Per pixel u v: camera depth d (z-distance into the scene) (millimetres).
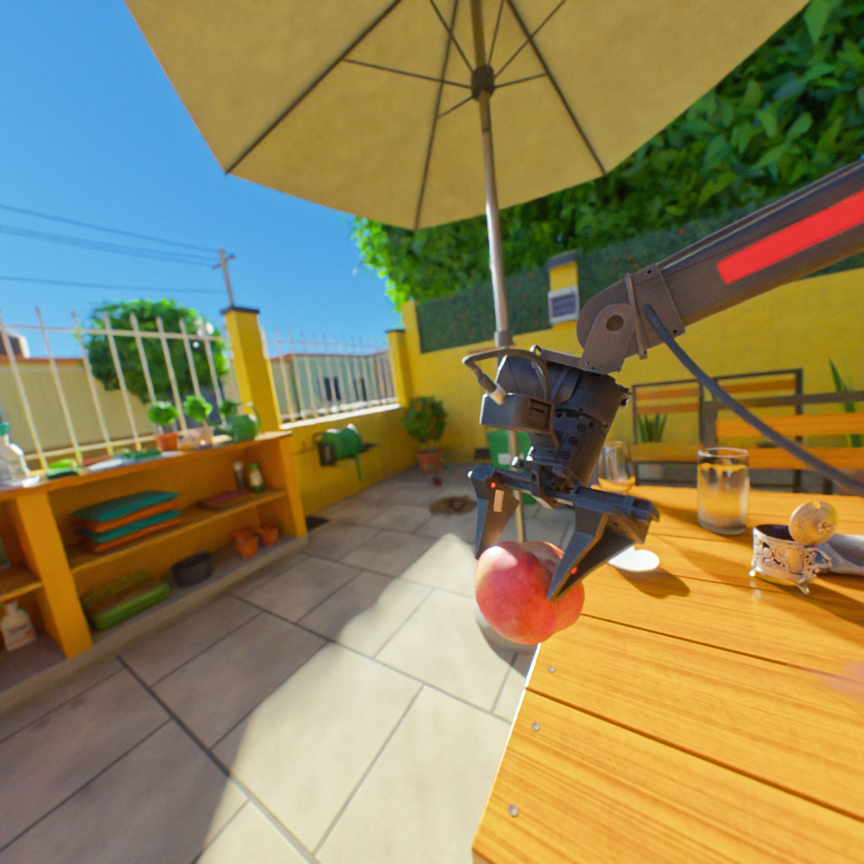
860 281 2327
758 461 1030
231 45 1052
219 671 1343
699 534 571
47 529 1342
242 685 1260
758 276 231
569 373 312
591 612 422
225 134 1335
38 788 984
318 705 1136
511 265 4446
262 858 767
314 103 1387
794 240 220
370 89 1408
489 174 1176
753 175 3248
